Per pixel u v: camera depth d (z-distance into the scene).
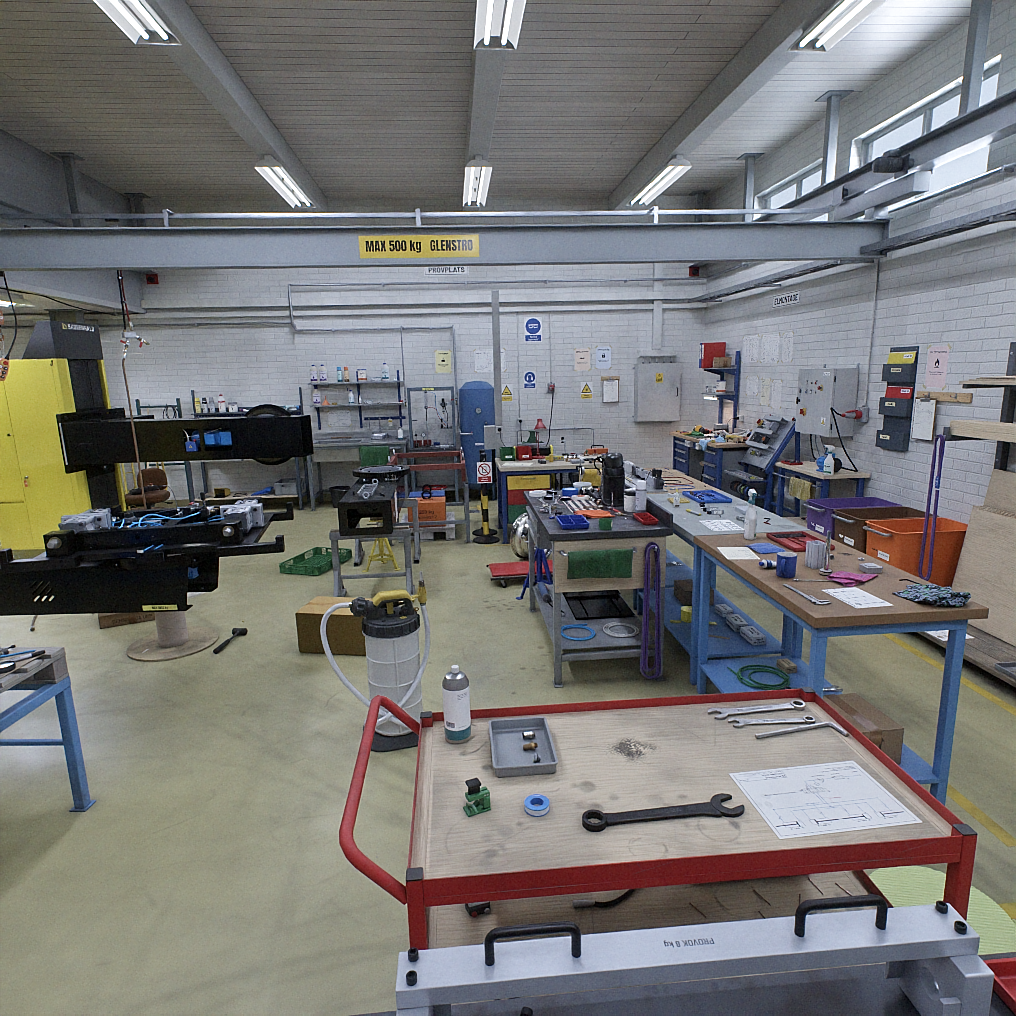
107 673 4.082
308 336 8.923
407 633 3.113
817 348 6.504
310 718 3.479
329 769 3.026
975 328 4.557
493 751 1.522
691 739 1.604
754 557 3.085
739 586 5.358
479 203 7.802
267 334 8.874
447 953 0.924
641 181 7.350
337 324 8.922
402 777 2.951
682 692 3.649
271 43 4.580
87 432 6.064
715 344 8.458
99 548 3.225
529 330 9.145
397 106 5.702
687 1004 1.028
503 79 5.228
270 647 4.400
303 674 3.991
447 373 9.176
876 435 5.575
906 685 3.669
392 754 3.131
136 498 7.369
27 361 6.177
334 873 2.399
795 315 6.890
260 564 6.344
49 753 3.226
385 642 3.099
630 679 3.815
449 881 1.156
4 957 2.098
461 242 5.021
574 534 3.556
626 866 1.180
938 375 4.914
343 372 9.057
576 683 3.784
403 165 7.321
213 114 5.787
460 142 6.633
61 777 3.029
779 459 7.352
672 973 0.902
